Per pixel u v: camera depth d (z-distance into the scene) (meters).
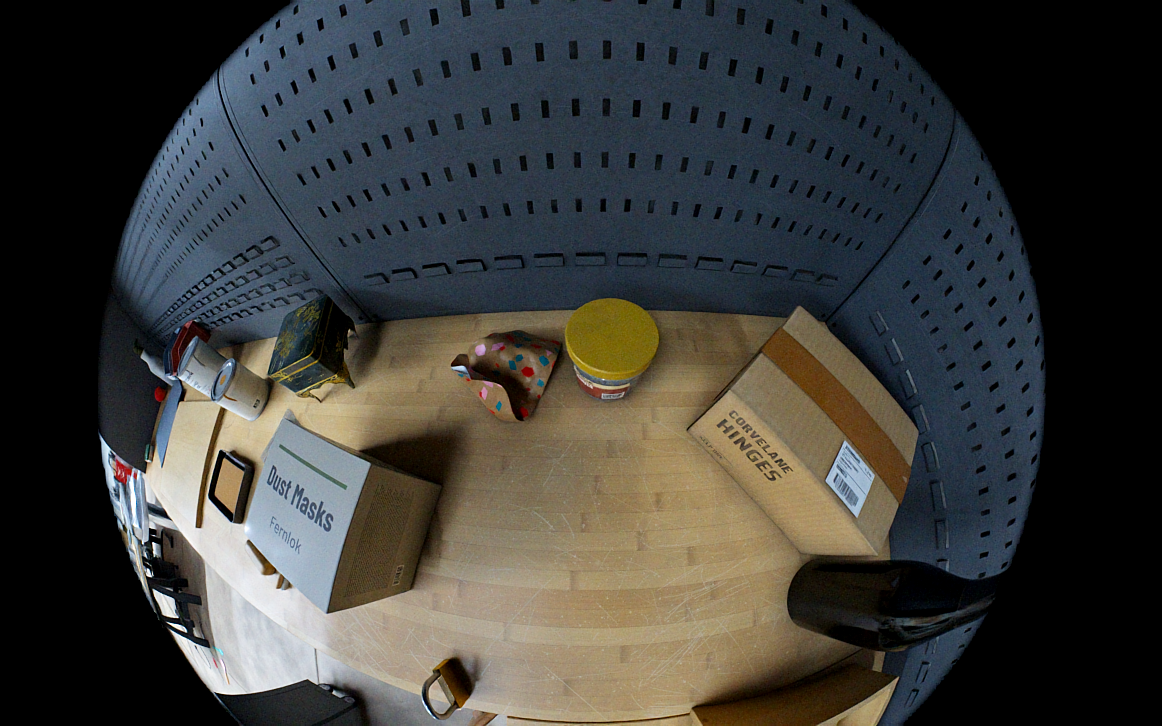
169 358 0.300
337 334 0.343
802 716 0.105
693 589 0.242
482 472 0.312
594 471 0.309
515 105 0.218
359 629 0.218
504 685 0.200
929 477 0.179
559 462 0.315
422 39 0.105
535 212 0.271
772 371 0.224
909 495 0.206
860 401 0.203
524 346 0.341
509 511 0.291
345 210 0.239
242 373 0.316
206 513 0.259
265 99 0.087
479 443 0.329
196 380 0.311
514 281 0.363
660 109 0.170
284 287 0.324
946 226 0.123
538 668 0.211
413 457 0.322
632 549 0.268
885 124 0.103
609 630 0.229
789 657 0.185
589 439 0.326
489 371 0.335
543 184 0.242
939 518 0.147
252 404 0.337
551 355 0.345
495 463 0.317
